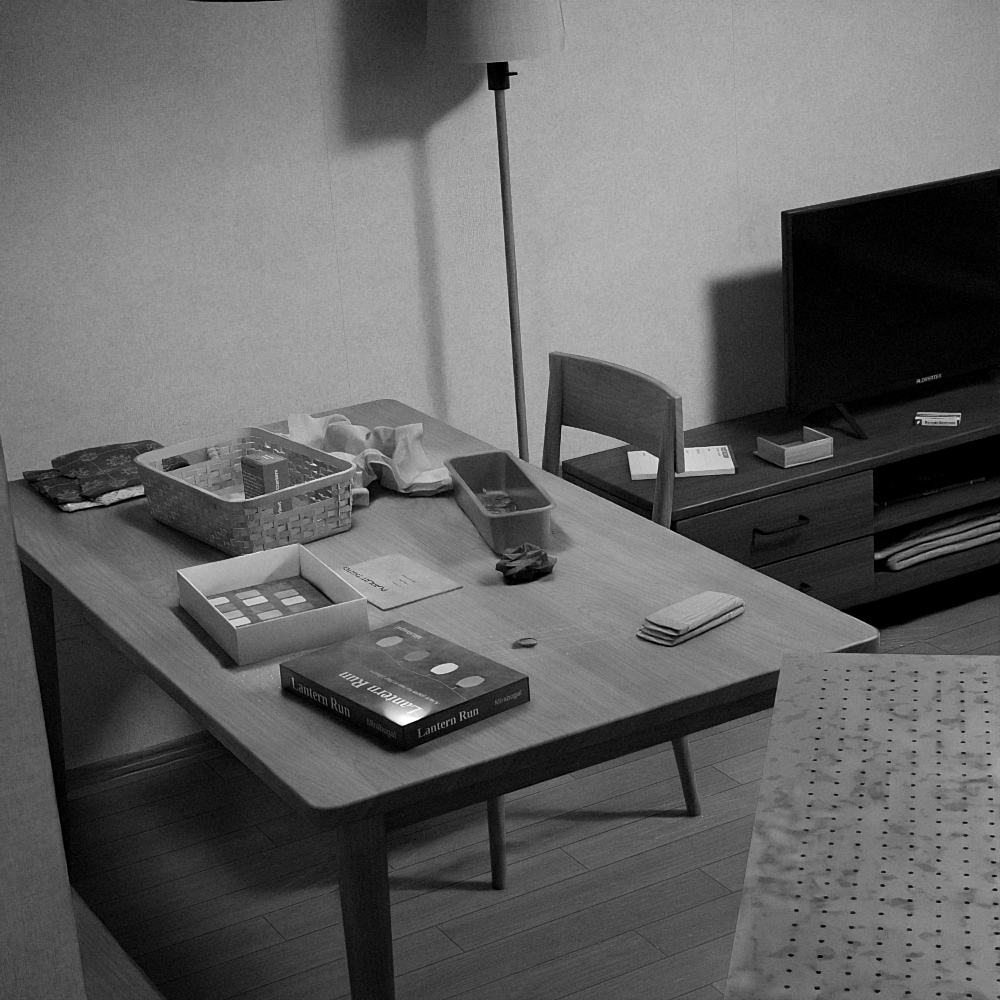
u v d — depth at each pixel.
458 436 3.570
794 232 4.184
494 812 3.495
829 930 1.856
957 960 1.797
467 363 4.148
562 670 2.624
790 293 4.219
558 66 4.077
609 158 4.188
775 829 2.036
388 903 2.455
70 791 3.953
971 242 4.423
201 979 3.332
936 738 2.196
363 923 2.443
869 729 2.227
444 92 3.969
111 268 3.732
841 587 4.239
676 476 4.152
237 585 2.948
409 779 2.369
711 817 3.723
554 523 3.131
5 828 1.078
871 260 4.301
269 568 2.962
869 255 4.295
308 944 3.410
